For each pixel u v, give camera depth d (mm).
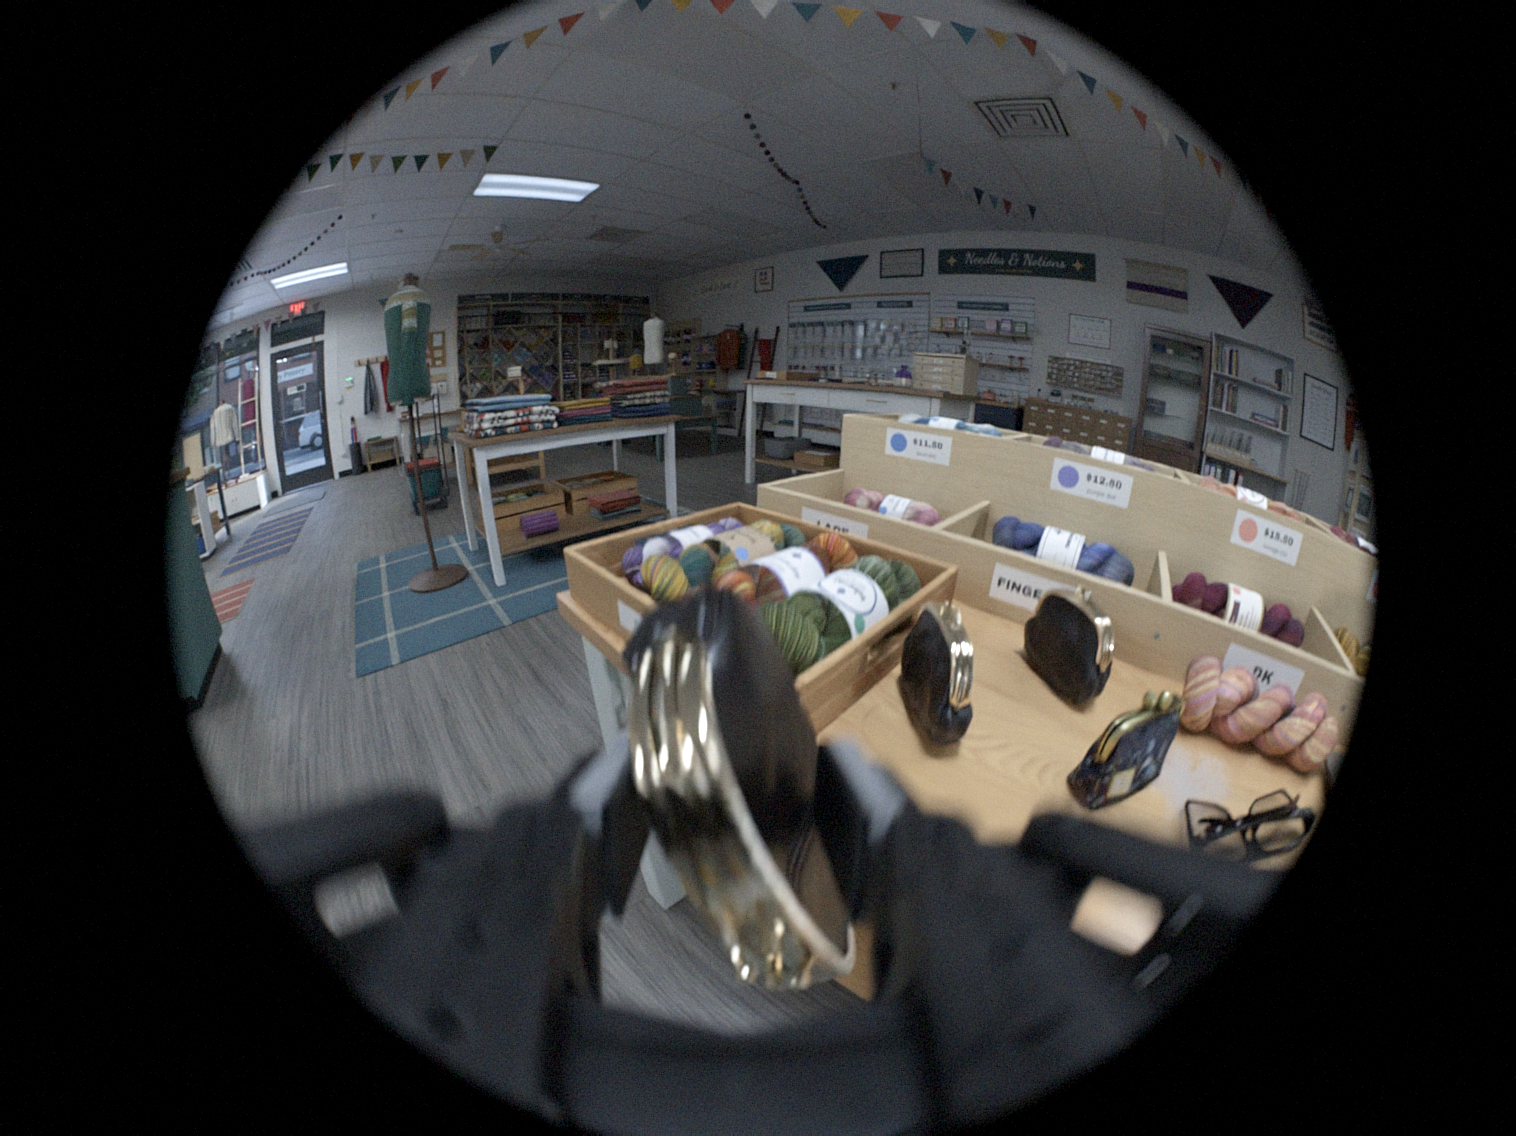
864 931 540
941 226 4131
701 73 1642
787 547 524
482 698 1265
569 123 2010
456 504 3367
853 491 764
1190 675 280
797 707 117
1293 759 190
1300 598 331
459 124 1581
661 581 412
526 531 2115
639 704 76
